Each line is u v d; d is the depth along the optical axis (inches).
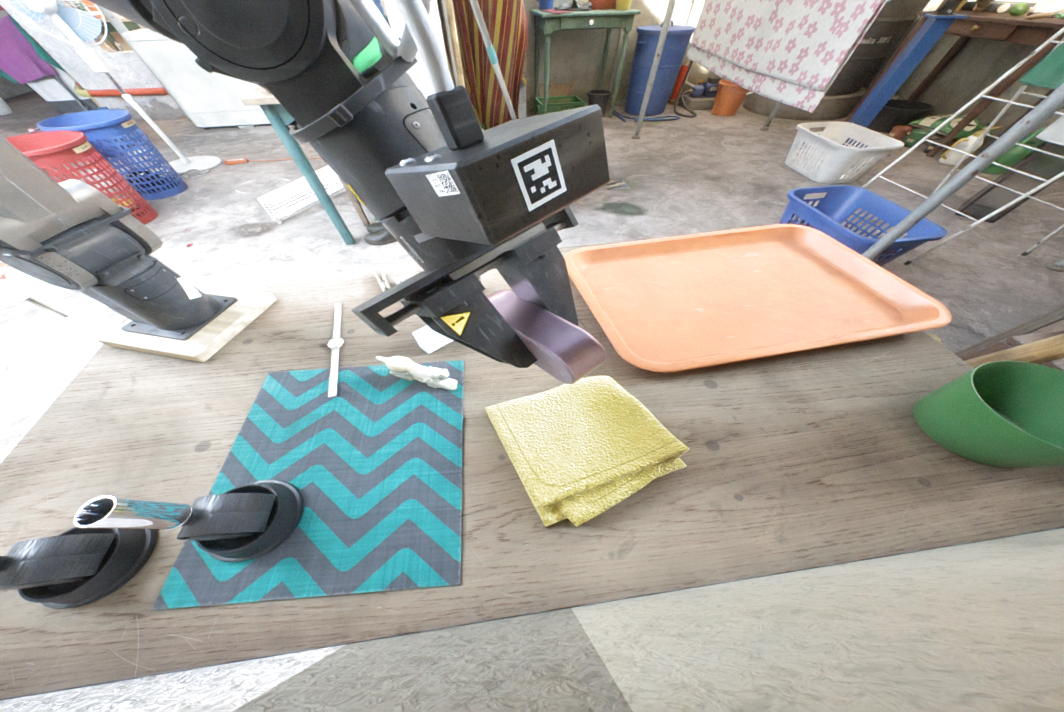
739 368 14.97
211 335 16.04
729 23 77.33
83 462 12.57
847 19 55.14
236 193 90.45
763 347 15.49
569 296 9.15
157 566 10.32
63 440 13.18
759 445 12.58
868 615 5.73
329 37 4.73
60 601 9.33
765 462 12.15
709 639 5.70
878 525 10.74
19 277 49.18
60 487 11.97
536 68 124.49
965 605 5.55
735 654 4.97
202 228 78.31
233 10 4.49
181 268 67.79
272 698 5.92
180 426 13.50
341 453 12.55
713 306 17.53
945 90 108.09
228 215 82.31
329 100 5.17
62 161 65.18
